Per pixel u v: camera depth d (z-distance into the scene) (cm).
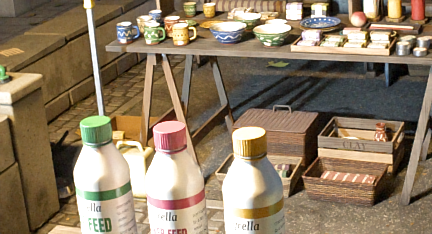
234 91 589.2
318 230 393.0
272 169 98.4
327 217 404.5
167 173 100.4
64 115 567.5
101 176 103.8
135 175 433.7
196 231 102.7
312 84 591.4
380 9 611.5
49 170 420.2
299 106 551.7
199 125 532.5
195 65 641.2
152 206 102.2
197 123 536.0
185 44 421.3
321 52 392.9
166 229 101.9
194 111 557.1
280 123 463.9
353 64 627.6
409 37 389.7
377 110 534.4
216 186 446.6
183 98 498.6
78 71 587.4
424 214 399.0
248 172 96.9
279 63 639.5
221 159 479.8
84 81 596.4
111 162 104.5
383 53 382.2
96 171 103.9
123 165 105.7
